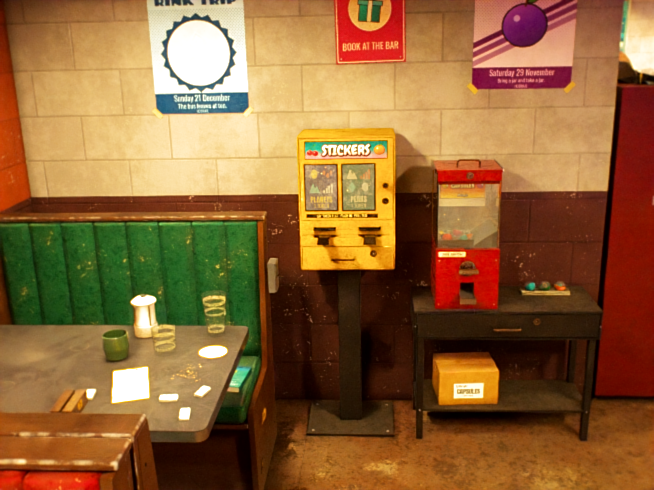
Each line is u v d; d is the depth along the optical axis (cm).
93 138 328.6
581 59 304.5
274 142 323.5
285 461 307.3
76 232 296.0
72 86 322.5
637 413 337.9
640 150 314.6
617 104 314.4
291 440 323.1
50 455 126.7
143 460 139.6
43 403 207.0
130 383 217.1
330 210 300.2
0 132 311.0
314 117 319.1
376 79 312.6
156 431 191.0
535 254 330.0
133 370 225.6
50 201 338.7
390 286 339.2
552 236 327.1
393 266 306.0
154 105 322.4
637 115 310.4
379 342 347.8
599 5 298.0
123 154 329.8
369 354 349.9
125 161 330.7
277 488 289.2
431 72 310.2
